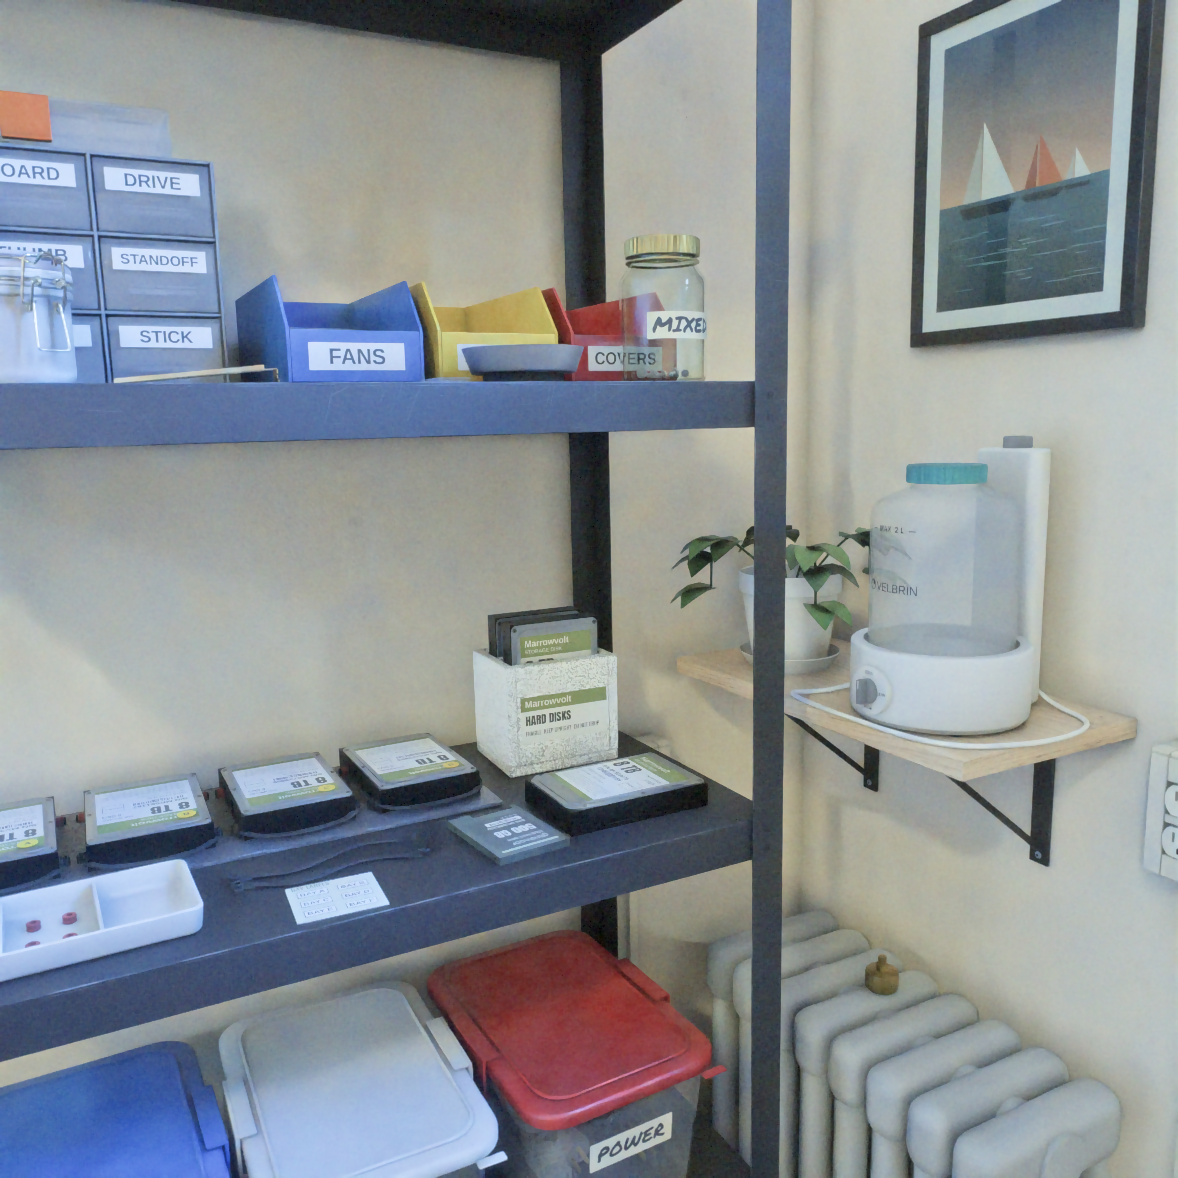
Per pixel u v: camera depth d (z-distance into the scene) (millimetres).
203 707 1062
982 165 1075
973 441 1138
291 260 1043
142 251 795
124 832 869
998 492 1027
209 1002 729
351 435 721
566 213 1153
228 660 1068
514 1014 1072
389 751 1066
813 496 1387
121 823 888
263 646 1083
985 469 960
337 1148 880
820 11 1286
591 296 1182
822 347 1342
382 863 866
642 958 1375
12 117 750
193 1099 944
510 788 1035
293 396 699
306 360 802
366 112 1057
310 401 704
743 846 942
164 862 826
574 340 908
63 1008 683
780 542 908
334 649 1119
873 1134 1050
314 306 1008
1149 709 982
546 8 1068
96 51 938
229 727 1077
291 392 698
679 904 1392
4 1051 670
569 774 996
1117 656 1006
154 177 792
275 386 692
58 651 991
